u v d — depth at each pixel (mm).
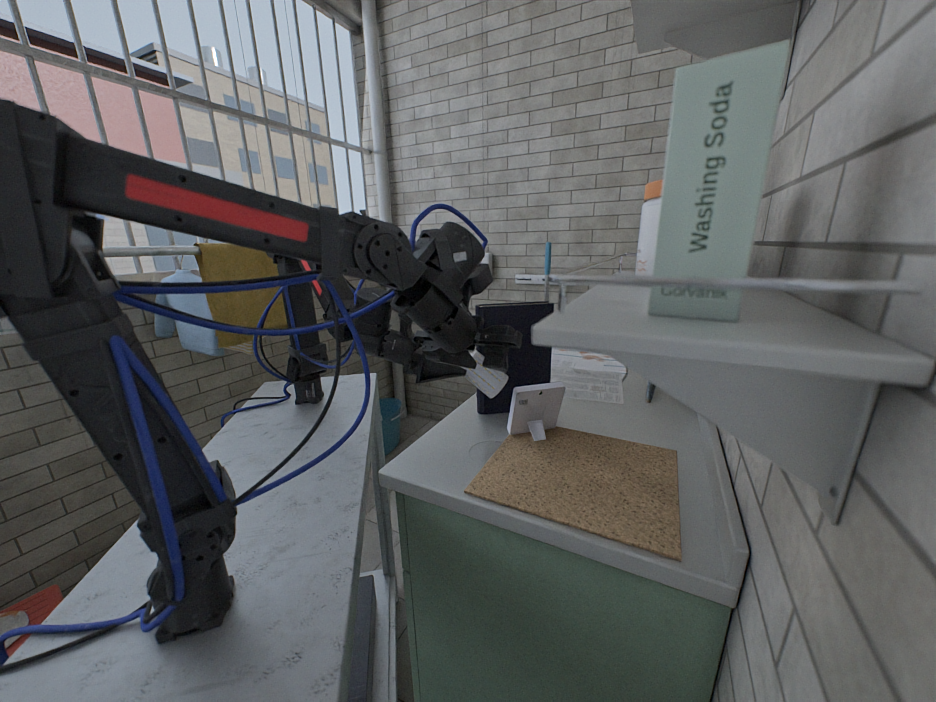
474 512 539
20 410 1108
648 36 532
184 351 1478
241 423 789
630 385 956
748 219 225
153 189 273
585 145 1778
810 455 234
